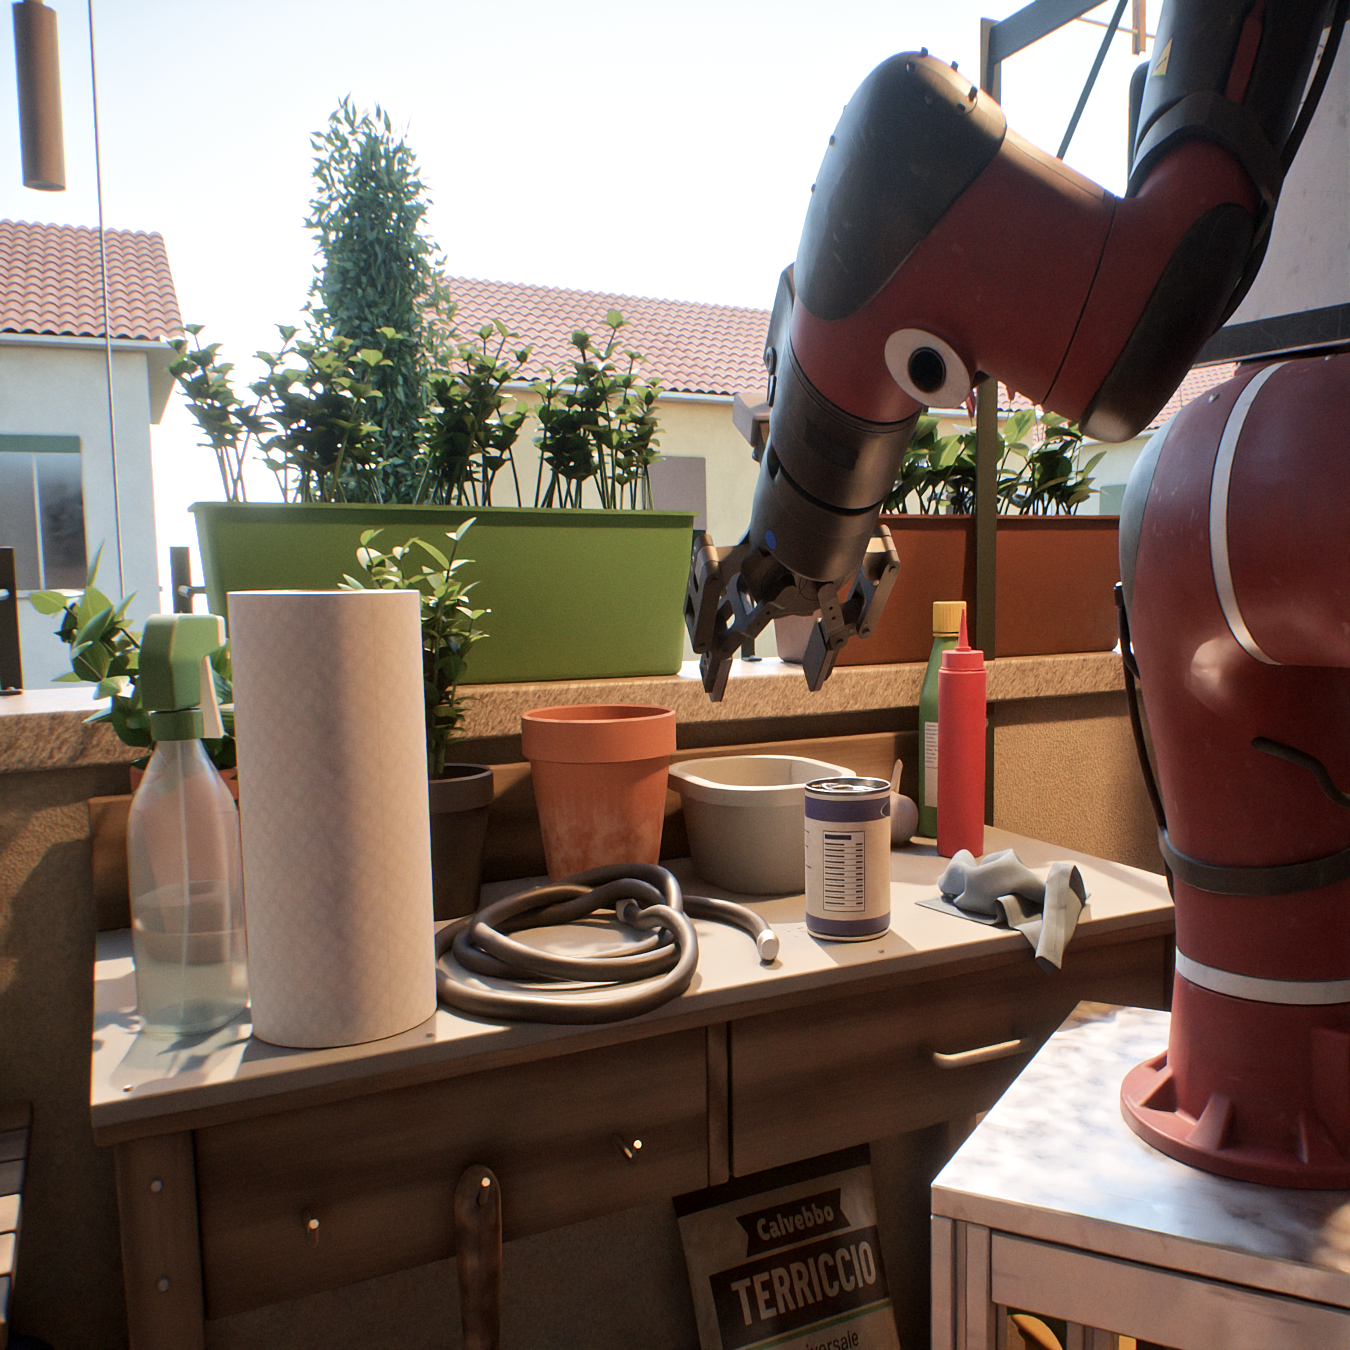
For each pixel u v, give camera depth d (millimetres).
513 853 1339
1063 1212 789
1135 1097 916
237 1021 928
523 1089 946
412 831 902
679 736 1453
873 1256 1553
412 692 899
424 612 1325
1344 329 802
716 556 788
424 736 922
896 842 1473
